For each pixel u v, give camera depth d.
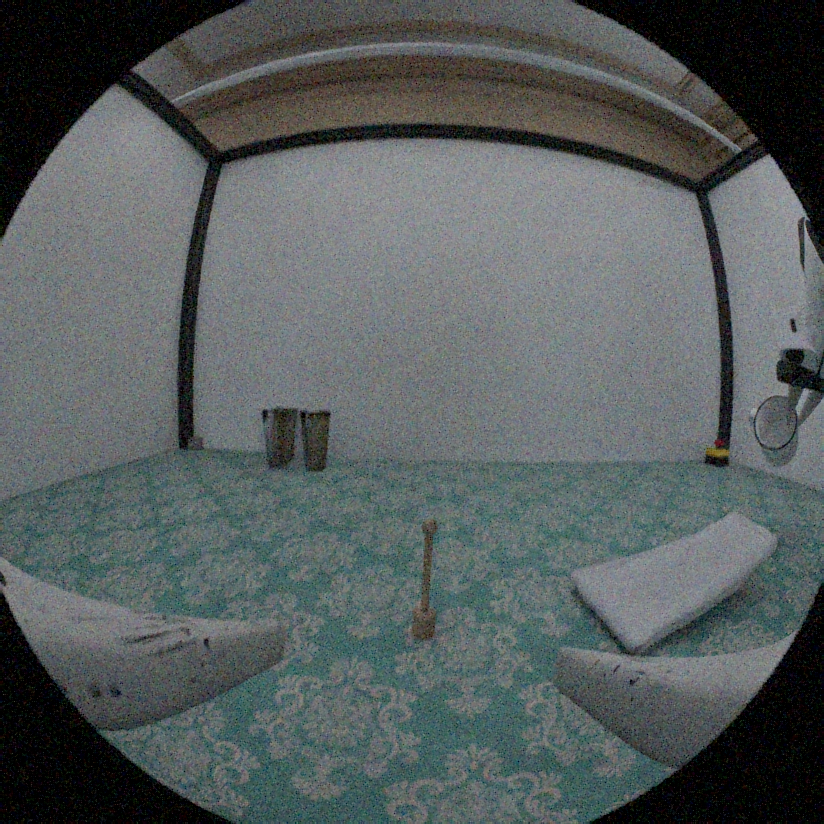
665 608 0.230
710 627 0.215
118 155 0.522
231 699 0.176
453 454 1.045
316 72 1.357
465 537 0.505
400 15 0.901
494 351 1.016
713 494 0.617
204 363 1.064
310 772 0.125
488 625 0.294
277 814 0.079
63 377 0.548
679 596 0.235
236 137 1.584
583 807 0.074
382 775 0.130
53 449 0.517
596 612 0.277
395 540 0.492
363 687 0.212
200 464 0.863
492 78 1.421
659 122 1.353
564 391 1.014
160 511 0.507
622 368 0.997
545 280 0.990
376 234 1.005
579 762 0.121
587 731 0.148
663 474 0.837
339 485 0.762
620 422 1.011
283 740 0.149
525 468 0.958
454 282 1.006
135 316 0.796
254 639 0.077
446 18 0.915
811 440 0.513
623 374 0.999
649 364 0.990
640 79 0.999
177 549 0.390
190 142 0.811
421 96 1.518
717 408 0.984
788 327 0.226
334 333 1.035
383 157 0.981
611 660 0.064
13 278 0.309
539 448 1.031
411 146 0.973
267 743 0.143
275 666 0.223
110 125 0.412
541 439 1.028
